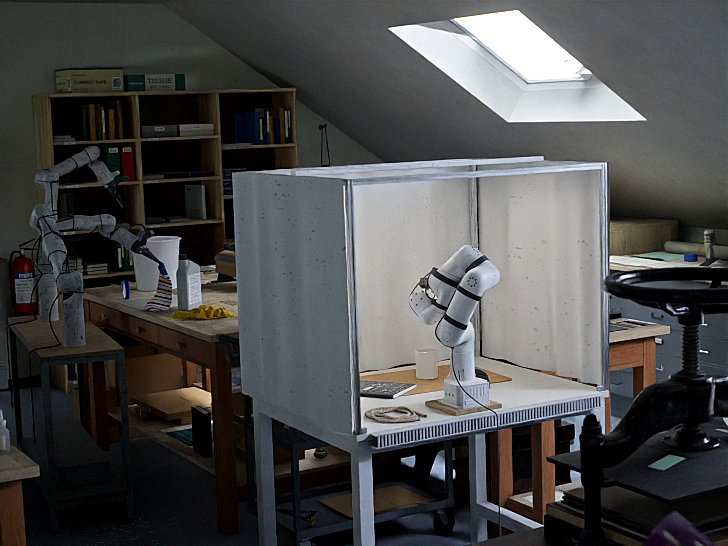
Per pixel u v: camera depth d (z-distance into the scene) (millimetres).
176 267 6708
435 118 8258
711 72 5777
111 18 8619
